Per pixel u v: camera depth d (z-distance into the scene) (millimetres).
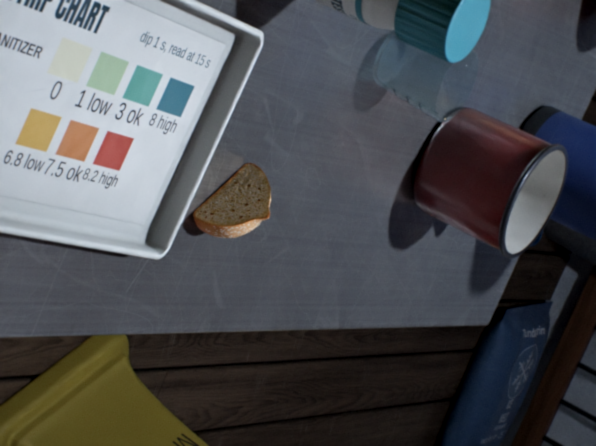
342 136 1081
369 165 1134
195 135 920
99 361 2667
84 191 856
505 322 4191
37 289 867
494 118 1207
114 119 850
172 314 998
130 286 944
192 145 921
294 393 3463
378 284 1236
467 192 1174
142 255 904
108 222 888
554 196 1230
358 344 3632
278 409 3432
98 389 2643
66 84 803
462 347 4197
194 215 963
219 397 3181
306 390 3508
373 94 1092
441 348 4074
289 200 1059
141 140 879
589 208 1301
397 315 1294
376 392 3844
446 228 1299
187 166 922
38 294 870
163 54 861
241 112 961
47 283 873
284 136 1017
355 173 1121
